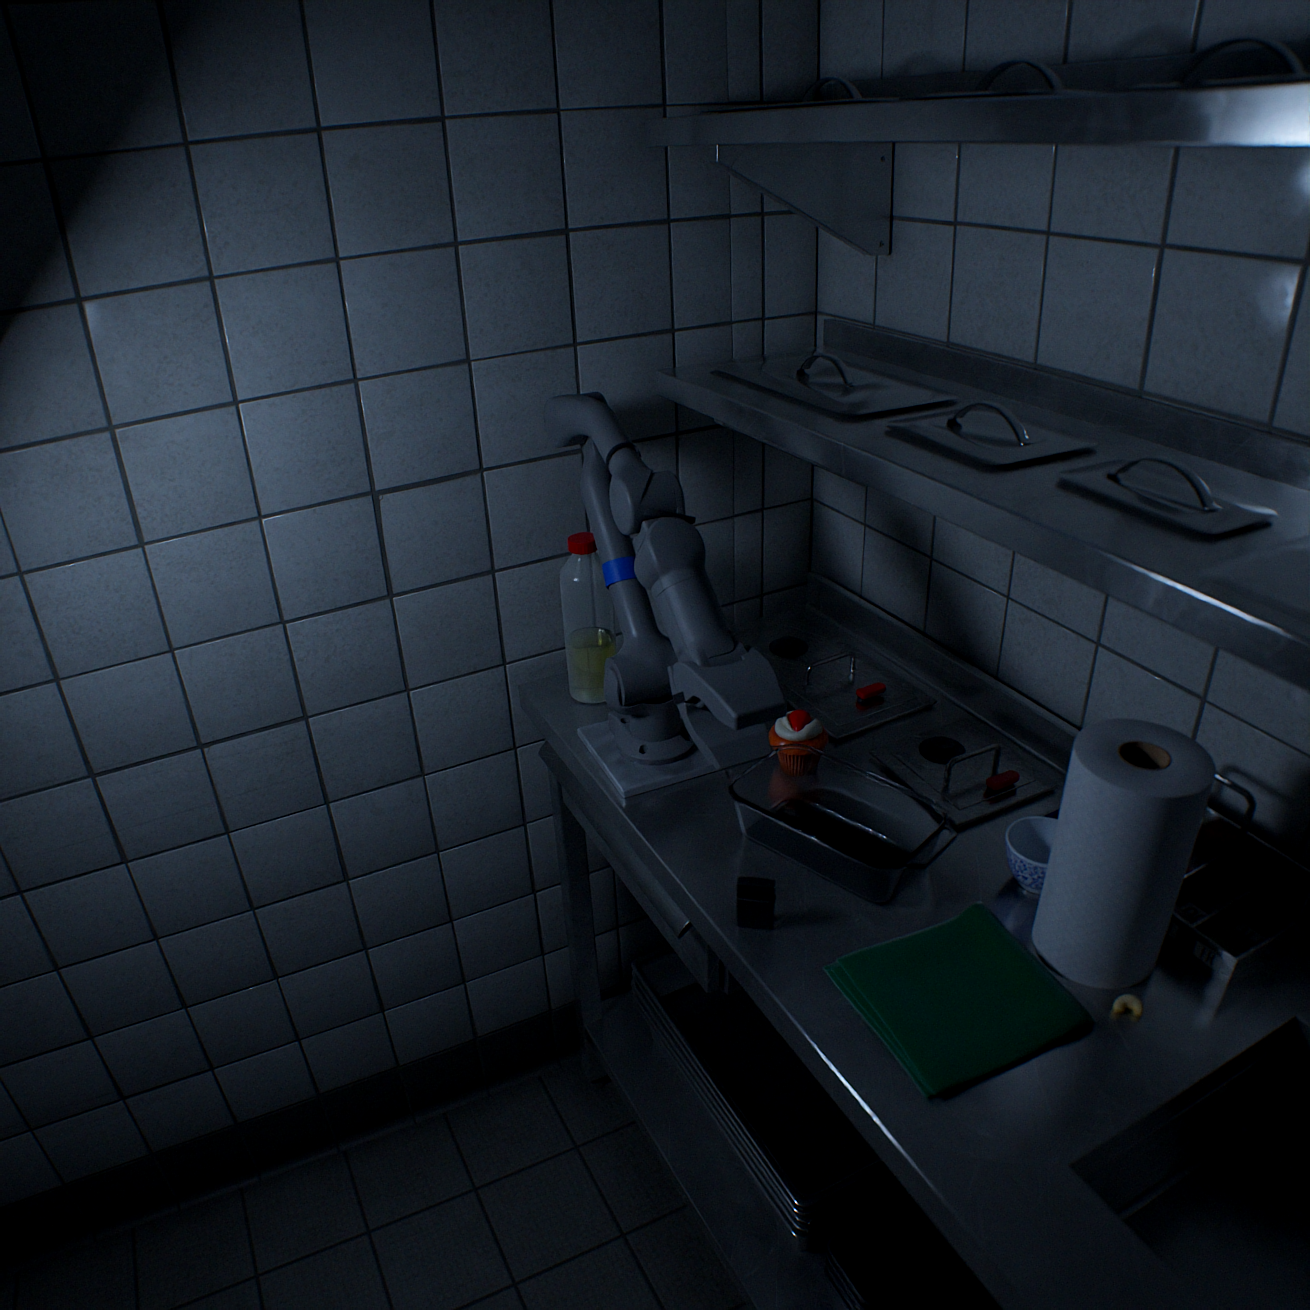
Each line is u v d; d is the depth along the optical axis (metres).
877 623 1.492
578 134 1.218
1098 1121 0.776
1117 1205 0.851
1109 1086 0.805
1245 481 0.874
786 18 1.262
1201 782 0.801
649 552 1.081
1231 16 0.804
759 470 1.558
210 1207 1.678
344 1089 1.736
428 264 1.212
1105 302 1.009
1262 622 0.634
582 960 1.707
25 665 1.197
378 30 1.068
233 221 1.092
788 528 1.631
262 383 1.186
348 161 1.118
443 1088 1.843
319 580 1.326
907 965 0.938
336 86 1.076
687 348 1.416
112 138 1.002
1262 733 0.967
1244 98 0.549
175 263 1.085
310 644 1.359
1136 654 1.098
